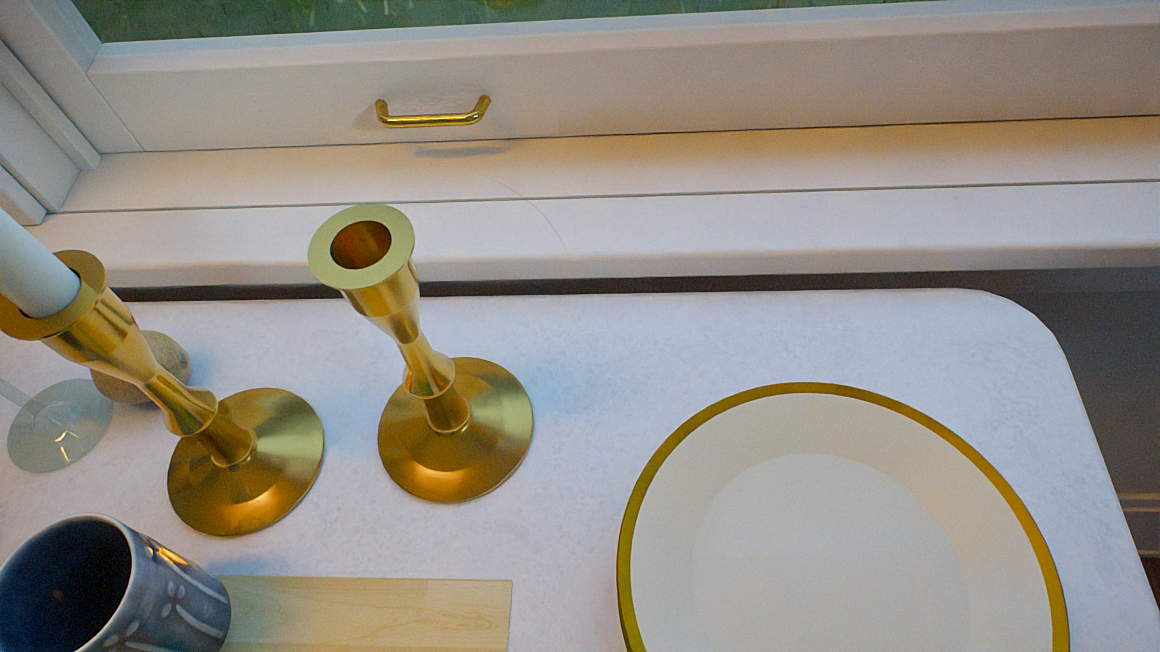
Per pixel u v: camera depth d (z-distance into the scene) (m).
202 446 0.424
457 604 0.375
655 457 0.365
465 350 0.457
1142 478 0.848
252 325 0.481
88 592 0.349
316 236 0.292
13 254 0.260
